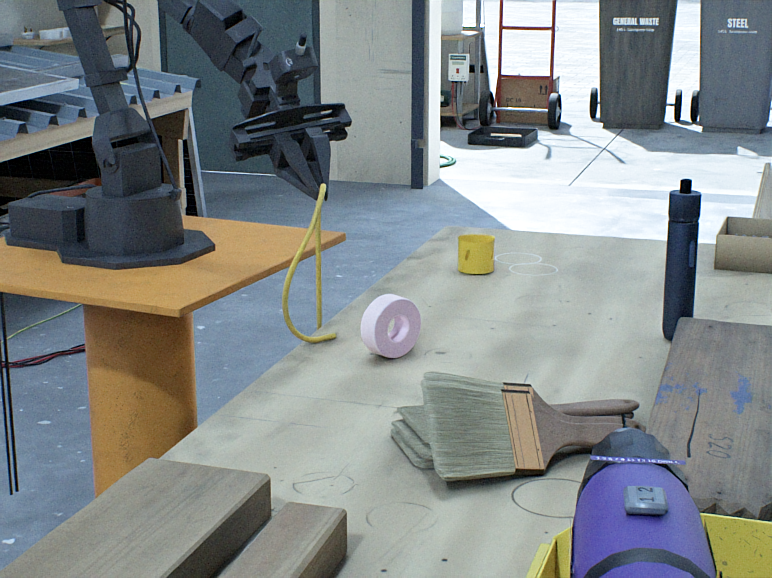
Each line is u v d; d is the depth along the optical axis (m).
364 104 6.392
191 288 1.611
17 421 3.374
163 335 1.774
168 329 1.777
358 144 6.453
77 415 3.413
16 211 1.824
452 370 1.438
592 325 1.598
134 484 1.054
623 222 5.605
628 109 8.109
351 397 1.356
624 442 0.669
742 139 7.741
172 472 1.077
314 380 1.407
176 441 1.823
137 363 1.770
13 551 2.677
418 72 6.170
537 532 1.055
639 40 7.968
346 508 1.099
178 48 6.615
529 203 5.990
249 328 4.144
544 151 7.355
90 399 1.826
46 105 4.237
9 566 0.921
